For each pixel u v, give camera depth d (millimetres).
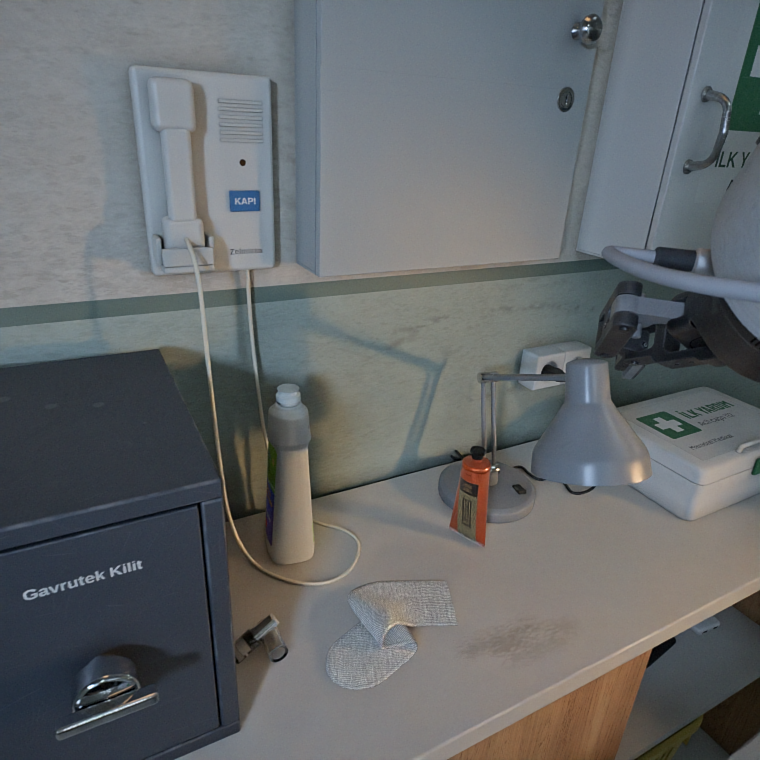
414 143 701
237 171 672
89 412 533
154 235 647
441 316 925
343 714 593
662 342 316
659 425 1002
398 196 718
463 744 588
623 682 747
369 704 604
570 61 761
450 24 665
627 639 699
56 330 666
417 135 699
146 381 600
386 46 640
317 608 719
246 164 673
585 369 661
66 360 639
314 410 879
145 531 433
